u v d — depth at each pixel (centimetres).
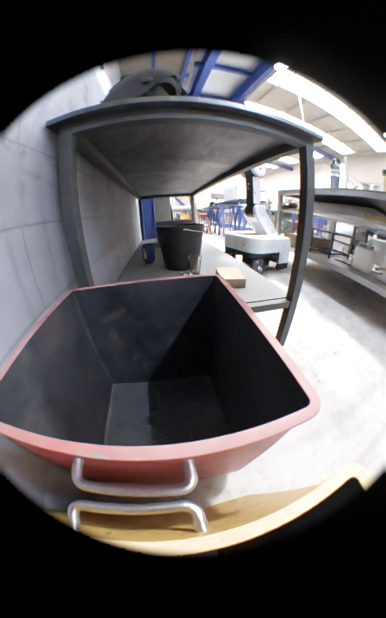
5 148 10.9
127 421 41.2
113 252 98.5
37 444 7.6
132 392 51.0
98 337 43.4
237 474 30.8
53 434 18.4
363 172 585.2
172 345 48.5
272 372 18.9
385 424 27.2
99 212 72.4
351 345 67.6
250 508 9.6
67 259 44.2
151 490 9.3
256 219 148.7
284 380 16.3
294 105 345.7
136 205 214.7
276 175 1521.8
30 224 25.6
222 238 389.1
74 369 32.1
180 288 40.5
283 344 74.1
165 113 26.4
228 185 1981.5
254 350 23.7
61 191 31.0
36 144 19.0
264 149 51.6
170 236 85.5
